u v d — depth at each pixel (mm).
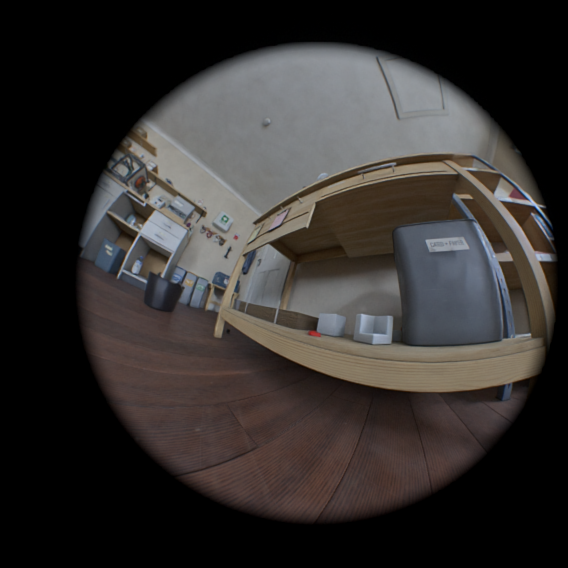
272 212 709
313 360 213
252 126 705
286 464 52
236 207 1919
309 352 225
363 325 290
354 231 608
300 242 1000
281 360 533
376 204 420
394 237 340
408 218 426
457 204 273
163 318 344
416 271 254
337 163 1265
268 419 141
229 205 1780
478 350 71
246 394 198
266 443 82
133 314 162
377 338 236
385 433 110
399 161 285
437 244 228
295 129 822
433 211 335
